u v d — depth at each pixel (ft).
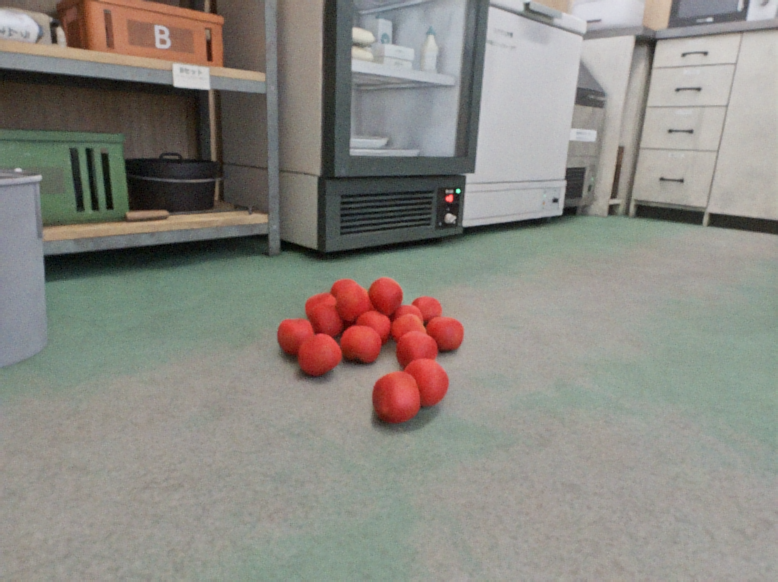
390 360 2.839
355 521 1.638
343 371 2.681
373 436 2.109
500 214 6.893
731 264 5.674
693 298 4.294
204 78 4.326
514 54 6.346
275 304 3.687
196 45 4.738
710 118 8.141
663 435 2.209
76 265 4.486
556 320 3.607
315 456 1.961
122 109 5.321
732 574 1.495
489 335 3.271
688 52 8.088
